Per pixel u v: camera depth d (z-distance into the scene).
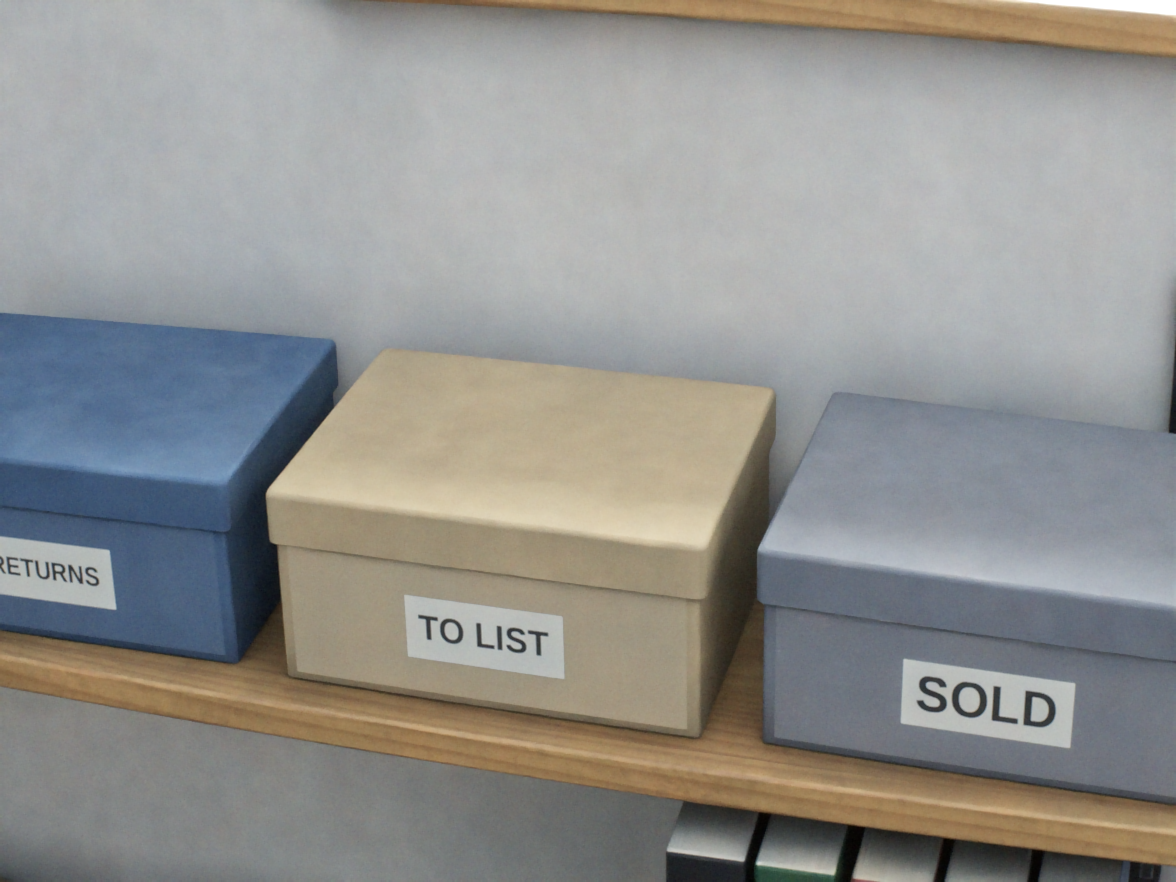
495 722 1.339
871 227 1.430
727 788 1.291
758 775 1.285
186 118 1.542
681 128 1.442
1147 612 1.199
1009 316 1.424
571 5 1.401
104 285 1.611
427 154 1.500
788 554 1.259
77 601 1.415
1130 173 1.367
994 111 1.378
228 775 1.743
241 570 1.397
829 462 1.353
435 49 1.471
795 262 1.454
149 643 1.412
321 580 1.353
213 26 1.511
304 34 1.494
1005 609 1.226
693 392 1.442
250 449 1.391
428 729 1.337
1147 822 1.228
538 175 1.483
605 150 1.463
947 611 1.238
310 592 1.358
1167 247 1.377
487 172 1.493
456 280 1.528
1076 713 1.238
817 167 1.426
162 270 1.593
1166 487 1.312
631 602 1.296
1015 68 1.365
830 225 1.437
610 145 1.461
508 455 1.372
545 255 1.503
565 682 1.329
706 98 1.430
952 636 1.246
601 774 1.312
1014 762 1.262
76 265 1.612
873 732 1.285
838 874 1.291
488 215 1.504
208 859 1.782
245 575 1.404
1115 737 1.236
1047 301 1.413
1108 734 1.237
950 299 1.432
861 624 1.262
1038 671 1.237
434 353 1.505
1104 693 1.228
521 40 1.452
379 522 1.321
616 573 1.288
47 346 1.535
